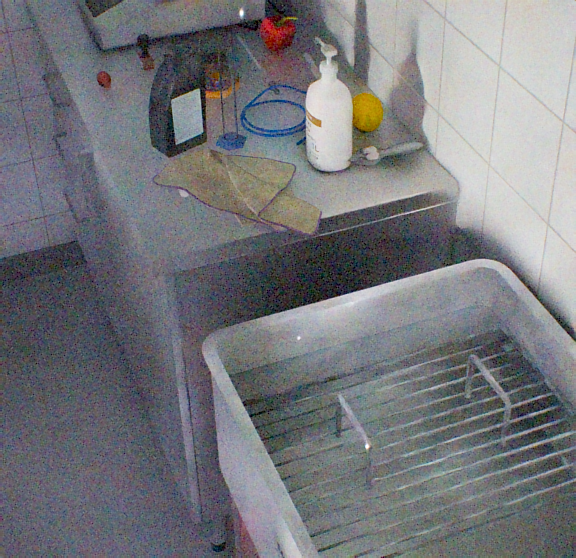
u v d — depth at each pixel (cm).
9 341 317.6
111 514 267.8
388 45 231.3
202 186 214.3
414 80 223.6
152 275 214.2
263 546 182.9
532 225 192.8
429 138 223.7
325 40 264.0
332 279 217.8
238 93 245.0
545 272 192.5
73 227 332.2
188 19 263.9
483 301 206.4
